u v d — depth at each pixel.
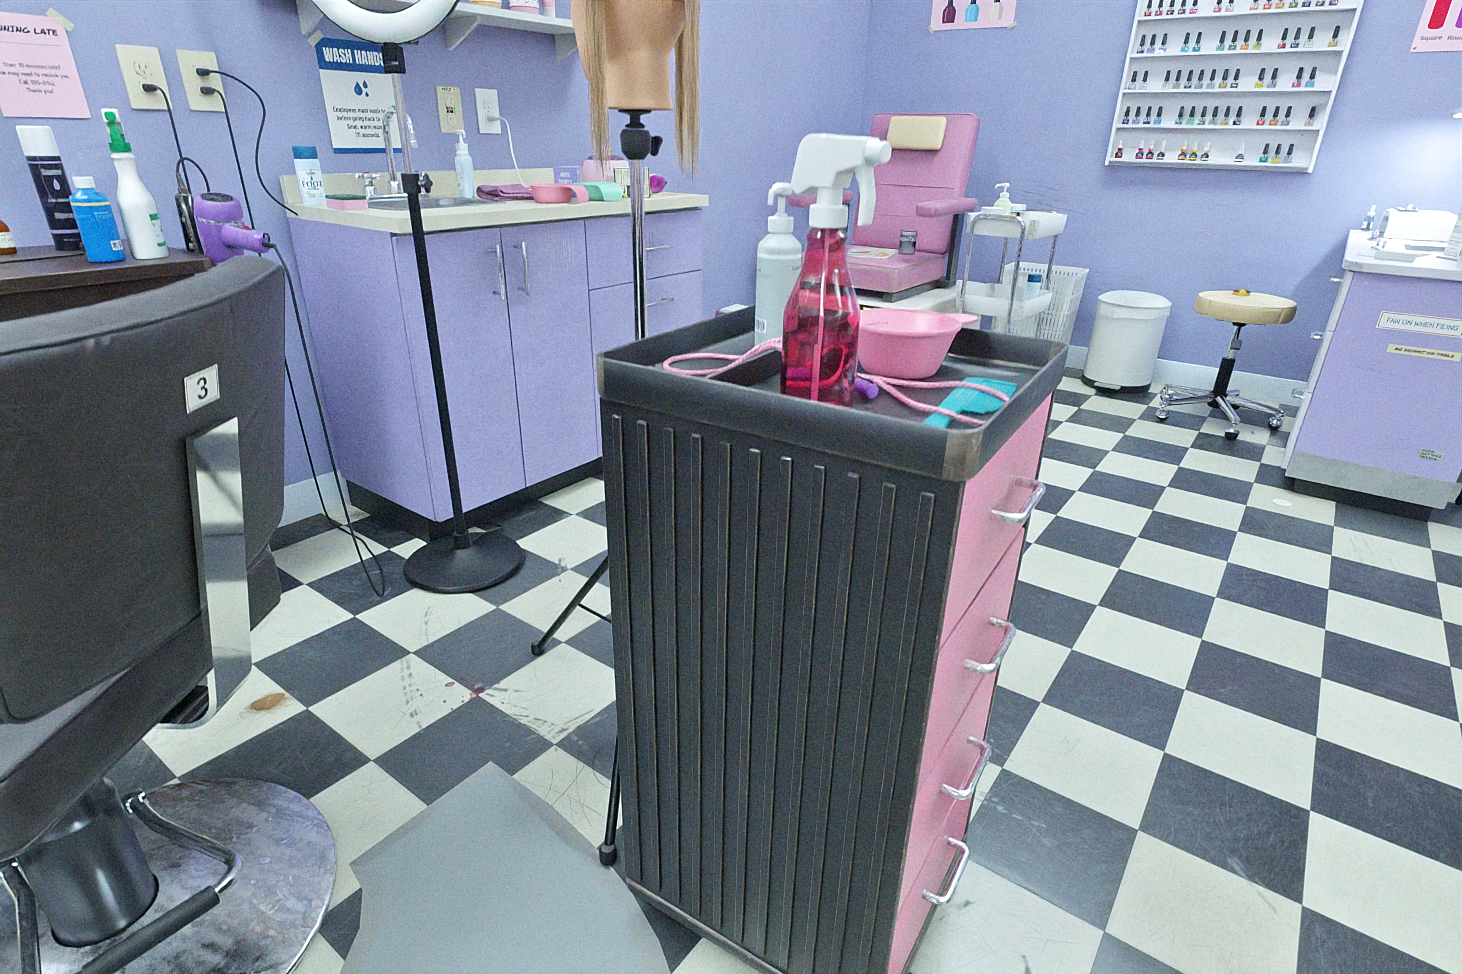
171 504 0.771
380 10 2.142
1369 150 3.113
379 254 1.874
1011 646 1.813
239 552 0.885
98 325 0.657
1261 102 3.256
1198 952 1.136
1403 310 2.310
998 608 0.960
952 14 3.852
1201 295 3.153
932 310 3.409
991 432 0.655
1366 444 2.467
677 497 0.817
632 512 0.862
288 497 2.279
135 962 1.050
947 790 0.918
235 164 1.962
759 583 0.796
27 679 0.680
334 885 1.198
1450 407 2.318
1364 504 2.538
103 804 1.031
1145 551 2.246
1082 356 3.999
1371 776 1.461
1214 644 1.836
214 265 1.666
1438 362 2.301
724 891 1.013
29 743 0.755
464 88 2.397
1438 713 1.627
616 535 0.889
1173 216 3.579
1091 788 1.420
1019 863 1.270
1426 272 2.234
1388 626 1.918
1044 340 0.913
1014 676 1.712
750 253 3.804
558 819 1.328
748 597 0.806
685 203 2.545
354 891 1.201
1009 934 1.157
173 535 0.785
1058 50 3.636
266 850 1.233
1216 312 3.053
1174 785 1.431
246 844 1.239
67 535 0.670
